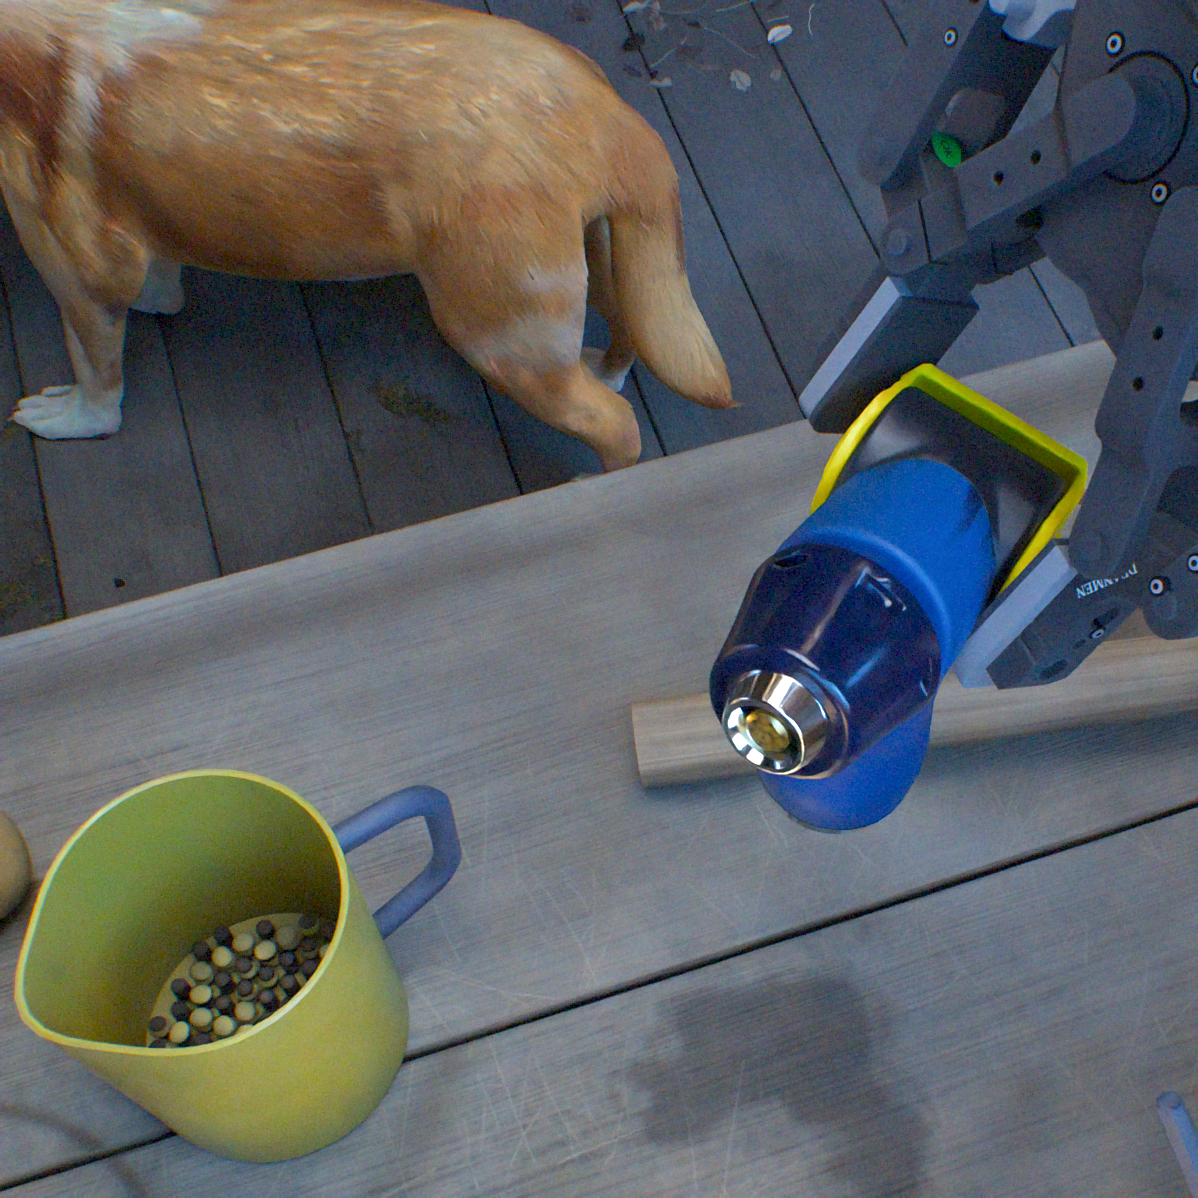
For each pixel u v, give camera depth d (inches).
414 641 25.77
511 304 56.62
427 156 54.05
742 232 74.70
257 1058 19.30
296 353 71.20
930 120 13.64
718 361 63.82
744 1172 22.22
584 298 57.77
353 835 20.46
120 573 66.10
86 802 24.45
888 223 13.94
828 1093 22.72
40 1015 19.18
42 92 54.62
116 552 66.54
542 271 55.59
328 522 67.38
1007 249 14.08
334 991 19.64
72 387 68.50
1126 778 24.95
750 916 23.85
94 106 54.52
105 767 24.71
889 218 14.19
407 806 20.78
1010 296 73.31
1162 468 12.36
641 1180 22.14
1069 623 13.23
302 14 53.98
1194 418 12.58
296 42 53.53
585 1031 23.04
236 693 25.31
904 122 13.72
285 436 69.25
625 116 54.88
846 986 23.40
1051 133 12.45
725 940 23.69
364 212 55.84
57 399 68.57
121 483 68.03
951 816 24.61
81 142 55.39
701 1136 22.42
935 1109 22.64
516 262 55.20
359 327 71.87
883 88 78.90
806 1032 23.09
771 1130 22.48
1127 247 12.36
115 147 55.27
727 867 24.19
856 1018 23.20
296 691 25.34
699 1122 22.51
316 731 25.04
